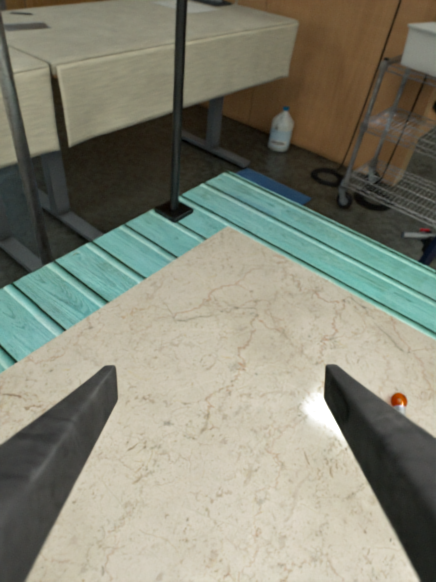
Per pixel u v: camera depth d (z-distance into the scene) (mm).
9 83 856
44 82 1327
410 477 74
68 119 1459
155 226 865
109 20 1809
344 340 683
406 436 87
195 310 701
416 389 624
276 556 446
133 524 457
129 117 1664
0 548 62
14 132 925
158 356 626
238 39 1918
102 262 769
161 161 2705
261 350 652
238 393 592
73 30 1634
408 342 692
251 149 2958
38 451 83
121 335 648
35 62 1306
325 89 2727
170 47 1643
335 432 561
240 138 3077
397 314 741
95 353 619
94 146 2777
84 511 461
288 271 797
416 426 92
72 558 427
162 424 547
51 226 2103
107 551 435
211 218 905
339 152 2880
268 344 662
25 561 70
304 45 2674
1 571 62
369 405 103
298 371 629
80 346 626
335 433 560
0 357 599
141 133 2987
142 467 504
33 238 2021
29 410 543
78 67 1390
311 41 2632
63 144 2760
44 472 79
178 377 602
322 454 536
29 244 1986
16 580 66
